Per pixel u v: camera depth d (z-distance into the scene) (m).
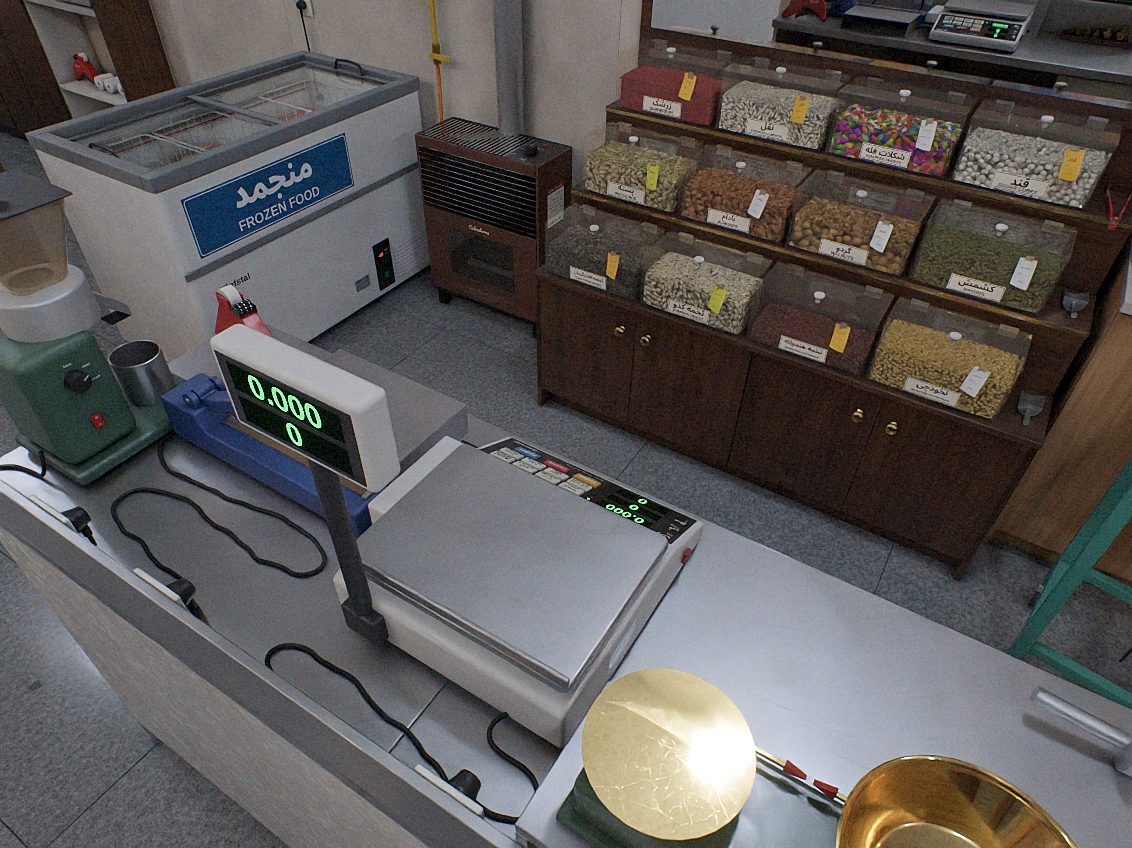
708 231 2.213
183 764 1.747
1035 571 2.219
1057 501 2.074
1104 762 0.897
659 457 2.561
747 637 1.018
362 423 0.653
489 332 3.113
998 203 1.950
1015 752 0.904
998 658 1.001
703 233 2.227
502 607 0.896
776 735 0.915
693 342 2.212
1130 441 1.879
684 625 1.031
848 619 1.043
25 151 4.464
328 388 0.660
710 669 0.981
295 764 1.008
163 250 2.344
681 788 0.589
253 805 1.471
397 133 2.924
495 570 0.937
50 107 4.133
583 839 0.664
